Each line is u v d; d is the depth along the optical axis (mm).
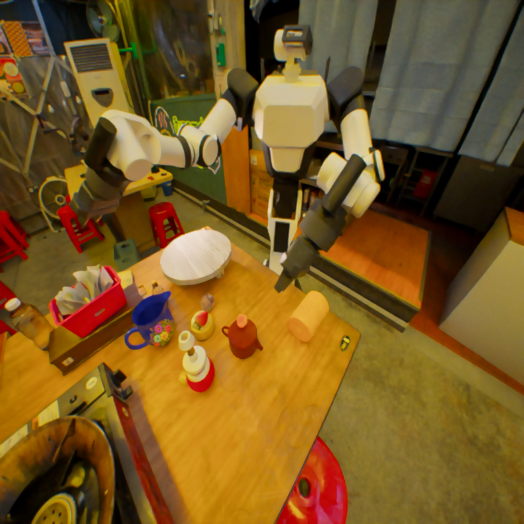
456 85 824
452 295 1489
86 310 465
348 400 1104
